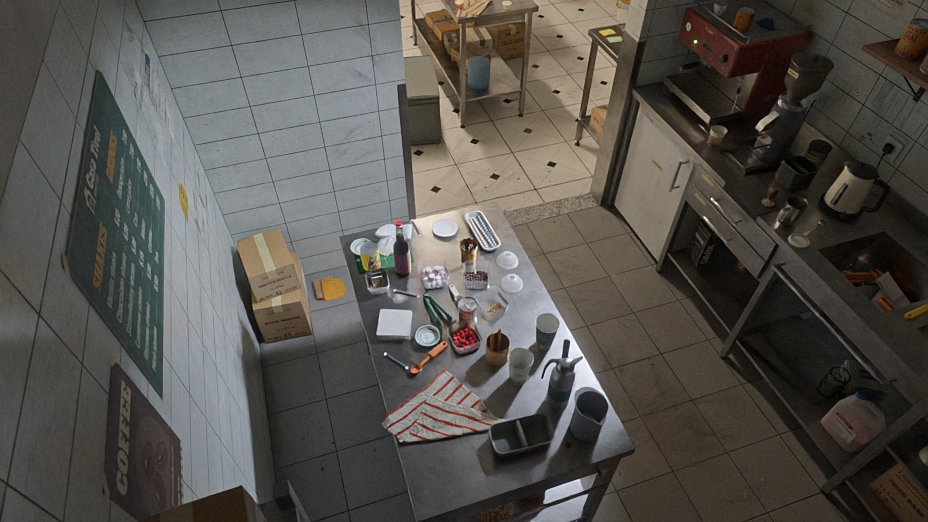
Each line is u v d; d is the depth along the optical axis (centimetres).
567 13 602.3
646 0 302.2
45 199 110.4
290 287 312.3
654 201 350.4
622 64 336.9
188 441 160.4
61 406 97.6
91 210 131.3
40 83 121.0
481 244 253.4
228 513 91.6
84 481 99.1
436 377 212.3
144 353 142.7
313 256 355.0
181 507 92.2
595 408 195.9
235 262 317.4
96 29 169.0
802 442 287.8
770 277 270.1
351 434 292.5
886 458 282.0
